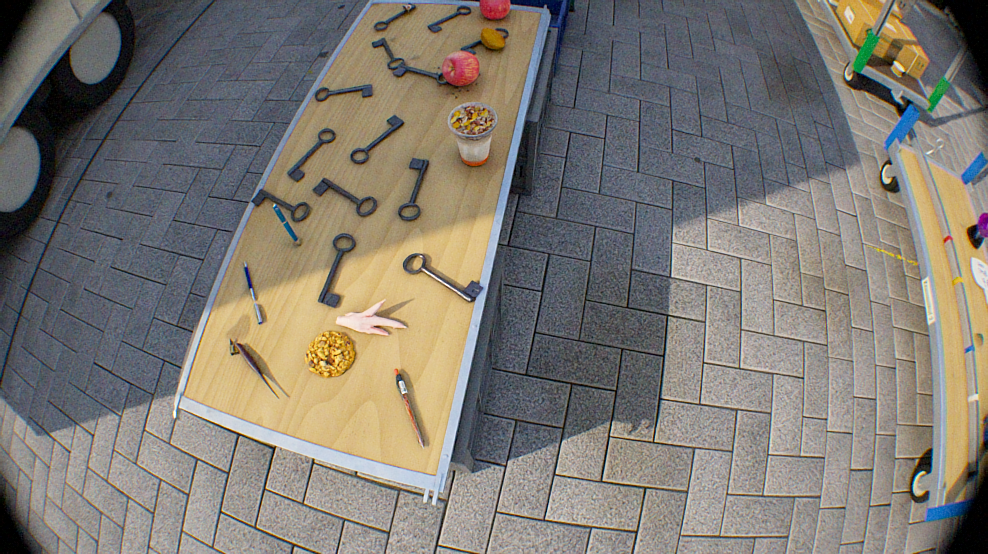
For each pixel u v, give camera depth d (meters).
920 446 0.978
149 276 1.285
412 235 0.931
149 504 0.979
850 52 1.508
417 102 1.089
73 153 1.585
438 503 1.023
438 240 0.926
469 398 0.831
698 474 1.030
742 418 1.084
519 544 0.978
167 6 2.099
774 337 1.173
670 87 1.588
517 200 1.371
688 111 1.528
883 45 1.439
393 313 0.863
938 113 1.690
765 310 1.207
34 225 1.415
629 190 1.379
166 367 1.158
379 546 0.974
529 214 1.351
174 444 1.062
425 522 1.003
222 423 0.768
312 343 0.833
